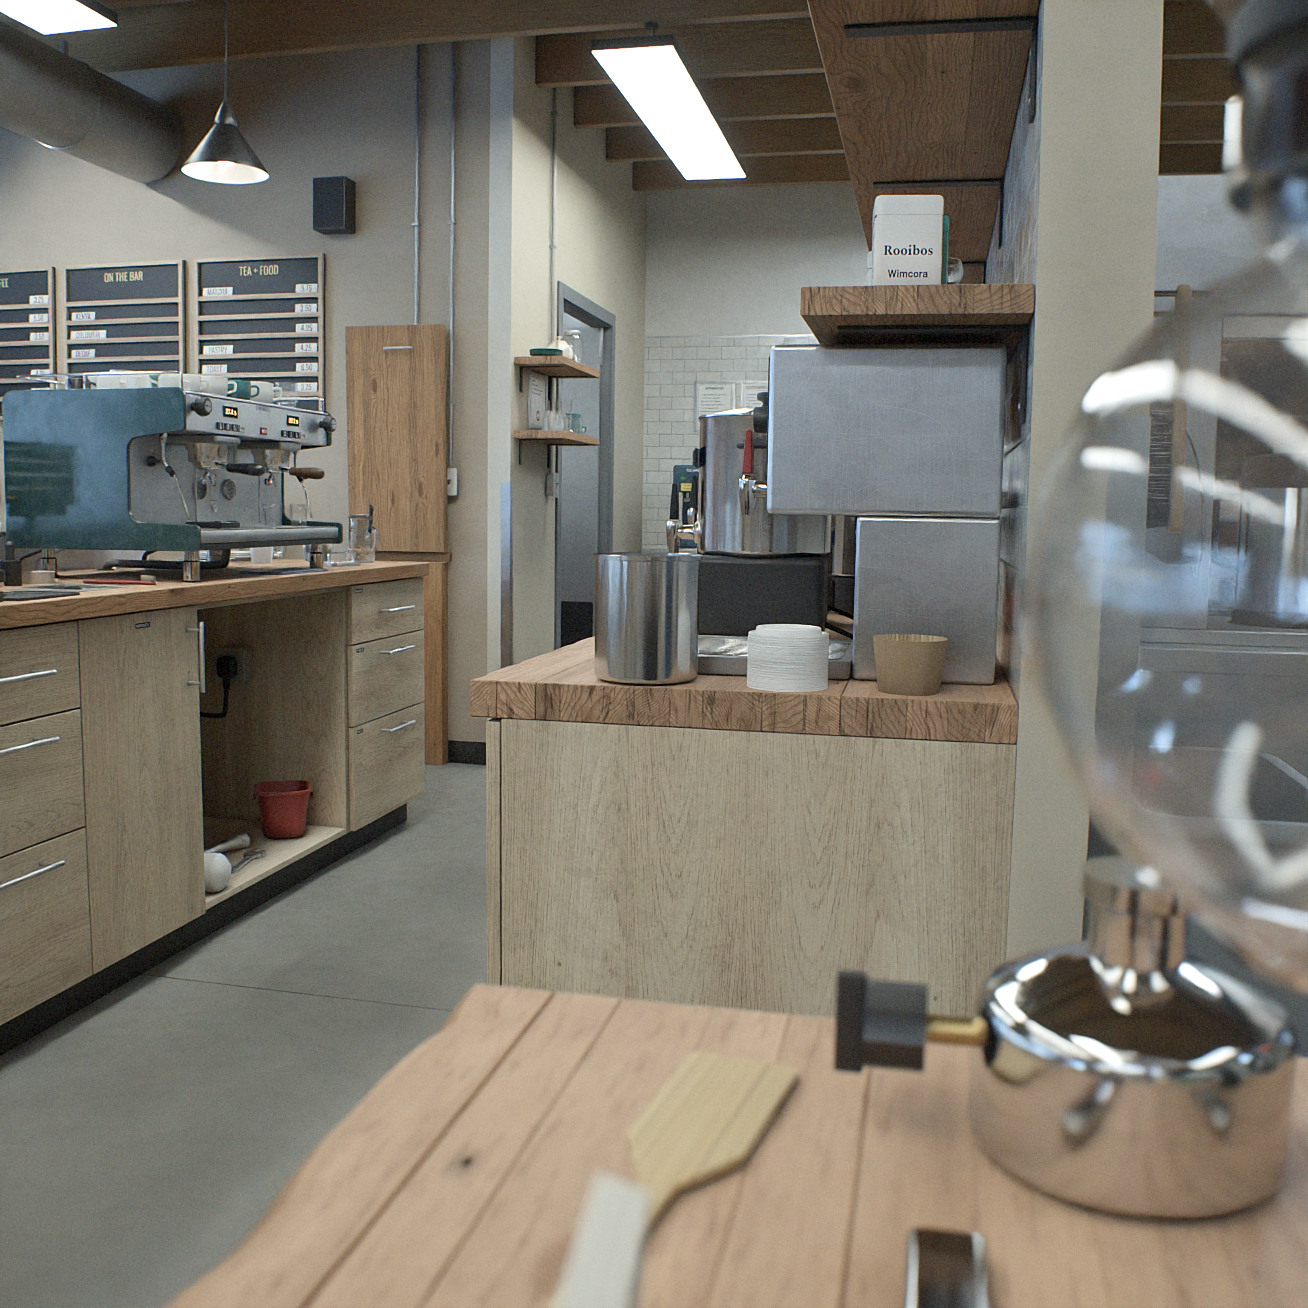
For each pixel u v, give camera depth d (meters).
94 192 5.587
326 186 5.231
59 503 3.092
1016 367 1.597
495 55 5.132
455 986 2.920
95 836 2.652
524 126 5.293
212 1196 1.990
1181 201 1.969
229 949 3.127
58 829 2.533
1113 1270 0.267
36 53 4.499
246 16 5.011
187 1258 1.818
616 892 1.477
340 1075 2.442
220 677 3.830
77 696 2.579
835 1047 0.333
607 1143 0.322
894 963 1.415
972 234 2.459
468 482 5.346
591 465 6.889
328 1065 2.485
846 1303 0.256
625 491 7.305
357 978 2.955
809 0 1.337
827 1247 0.276
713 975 1.462
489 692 1.484
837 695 1.403
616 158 6.573
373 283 5.346
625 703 1.450
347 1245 0.273
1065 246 1.298
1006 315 1.338
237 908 3.362
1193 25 4.818
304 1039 2.605
